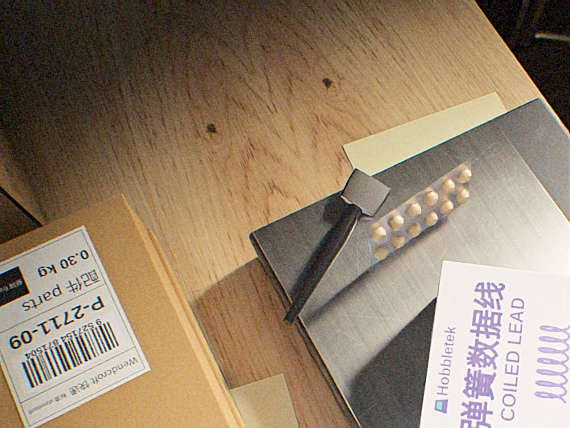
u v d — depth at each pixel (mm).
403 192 455
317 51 539
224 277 468
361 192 444
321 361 416
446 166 463
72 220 411
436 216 433
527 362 367
